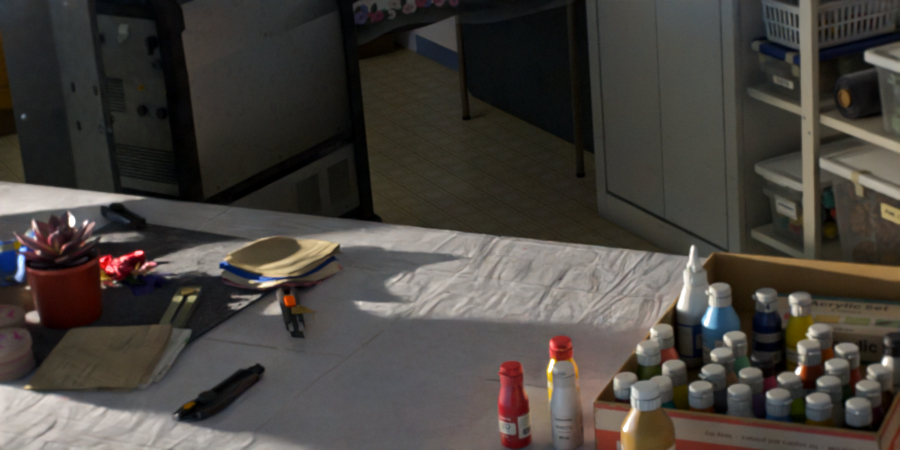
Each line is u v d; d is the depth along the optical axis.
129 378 2.478
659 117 4.665
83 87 4.155
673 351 2.260
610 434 2.146
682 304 2.356
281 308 2.648
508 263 2.765
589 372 2.407
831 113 4.113
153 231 2.997
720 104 4.415
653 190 4.768
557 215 5.070
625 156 4.853
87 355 2.551
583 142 5.527
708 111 4.466
